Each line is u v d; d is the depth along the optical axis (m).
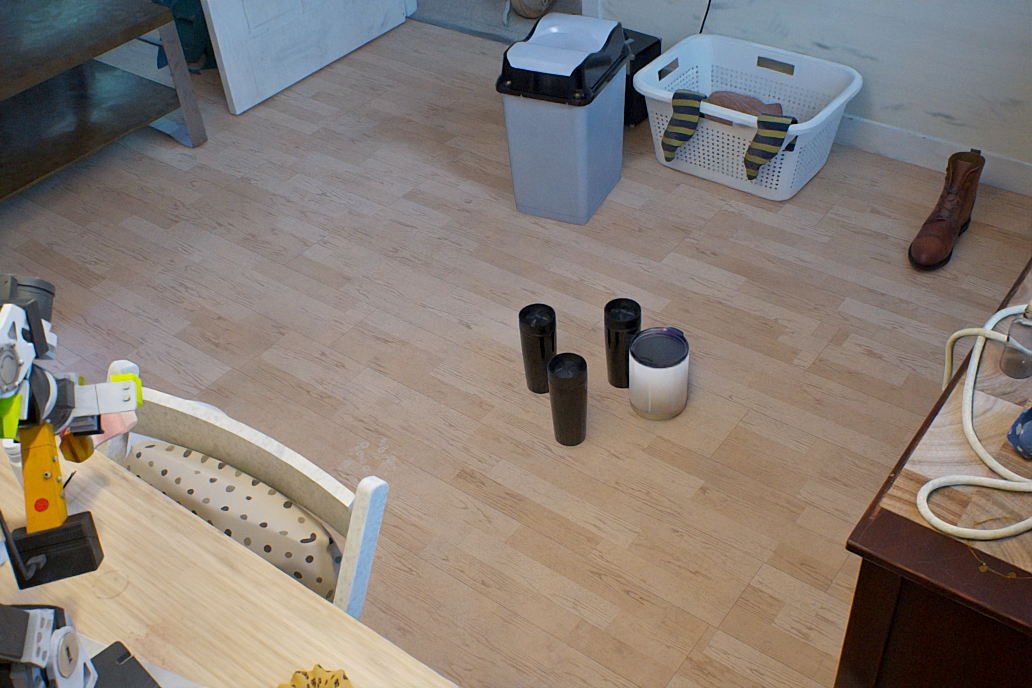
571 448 2.322
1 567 1.188
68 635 0.923
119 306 2.807
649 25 3.398
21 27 3.115
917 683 1.213
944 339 2.517
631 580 2.049
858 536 1.119
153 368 2.608
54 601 1.149
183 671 1.073
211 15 3.333
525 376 2.457
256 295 2.808
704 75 3.261
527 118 2.801
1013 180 2.940
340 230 3.015
